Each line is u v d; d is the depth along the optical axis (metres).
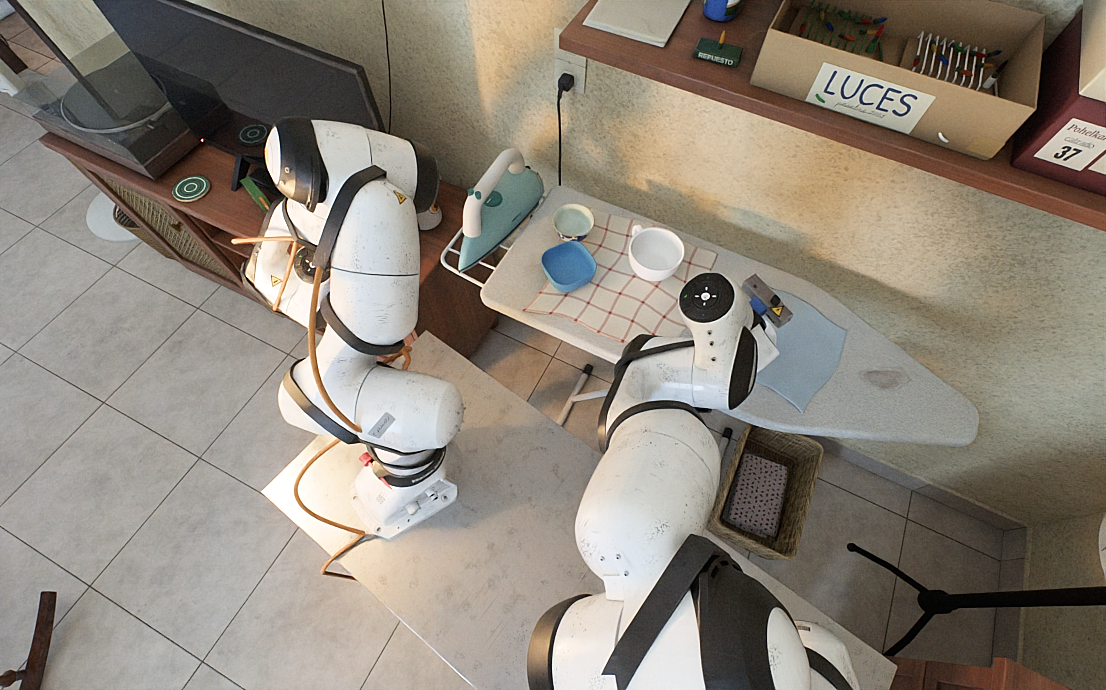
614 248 1.088
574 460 1.036
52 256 2.072
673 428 0.466
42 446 1.719
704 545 0.362
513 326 1.986
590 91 1.042
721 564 0.379
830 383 0.958
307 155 0.610
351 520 0.970
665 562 0.378
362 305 0.630
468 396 1.092
